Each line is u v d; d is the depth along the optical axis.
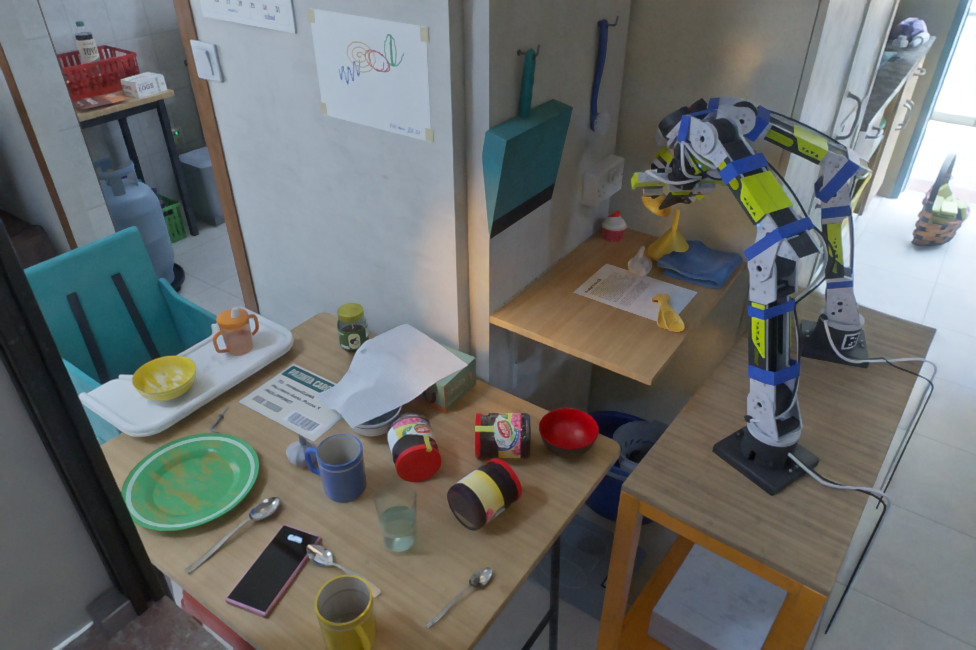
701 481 1.304
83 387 1.538
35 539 0.804
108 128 3.648
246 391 1.518
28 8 2.232
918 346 1.656
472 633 1.052
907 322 1.740
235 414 1.457
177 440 1.362
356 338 1.608
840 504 1.259
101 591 0.906
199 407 1.434
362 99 1.404
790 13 1.470
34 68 2.301
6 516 0.768
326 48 1.396
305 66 1.456
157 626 0.904
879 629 1.857
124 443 1.386
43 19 2.276
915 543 2.086
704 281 1.651
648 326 1.512
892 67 3.129
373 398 1.406
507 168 1.318
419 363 1.476
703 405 1.481
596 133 1.691
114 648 0.879
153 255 3.050
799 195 1.928
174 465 1.330
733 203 1.737
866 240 3.689
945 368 2.785
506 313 1.554
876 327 1.721
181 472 1.317
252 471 1.298
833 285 1.549
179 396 1.454
